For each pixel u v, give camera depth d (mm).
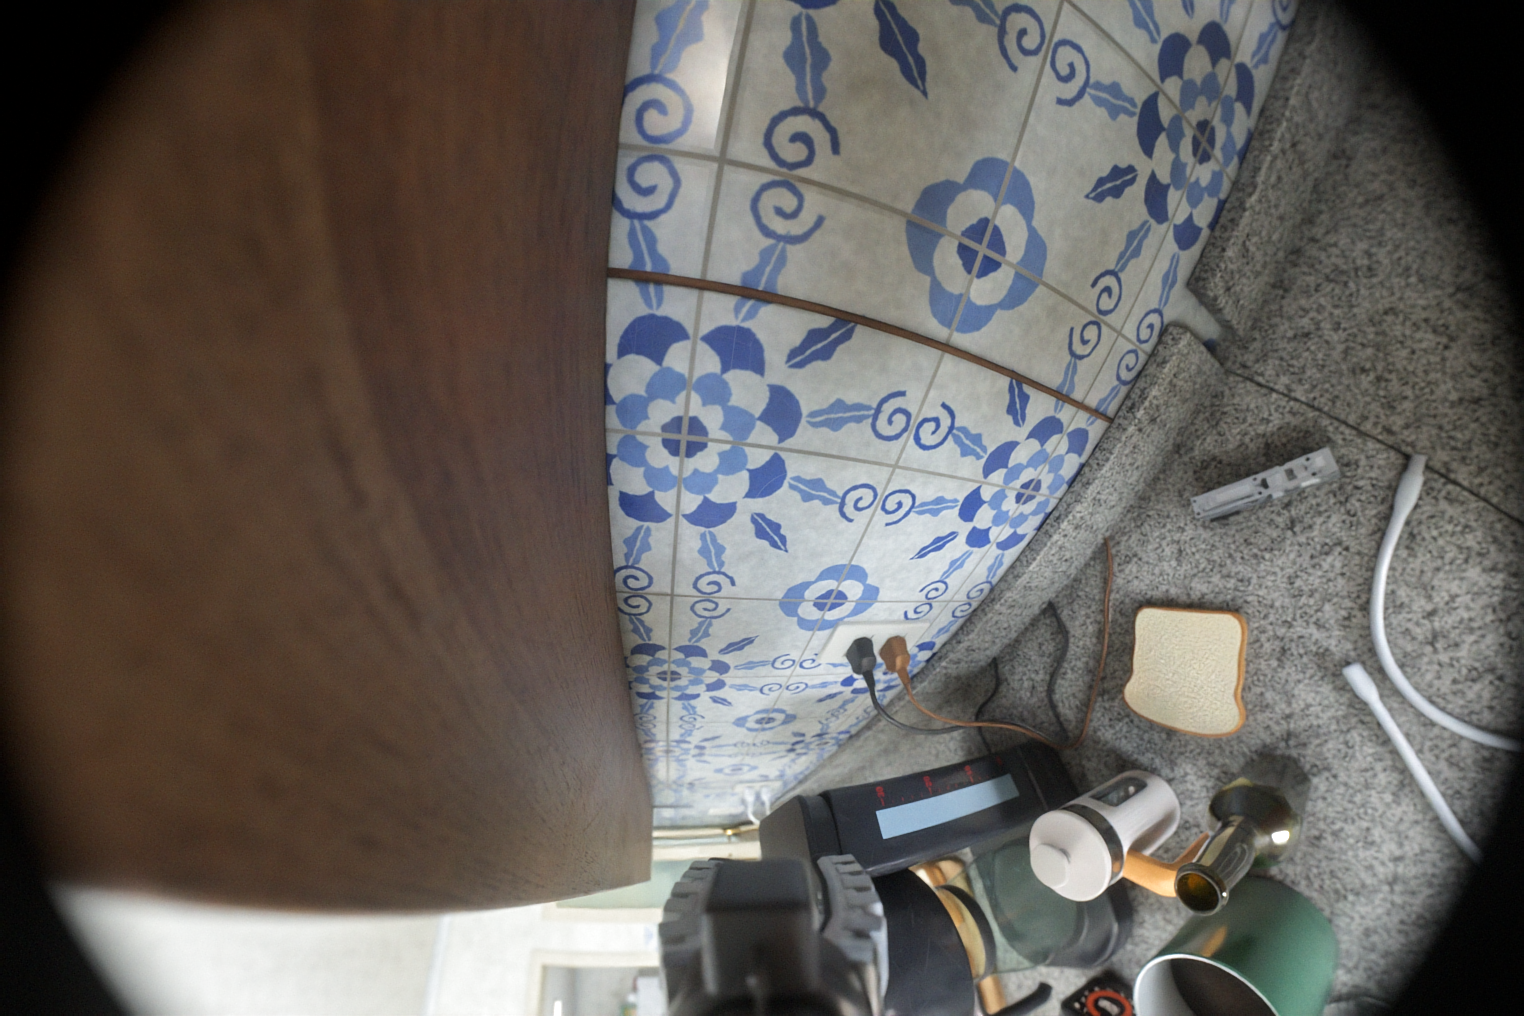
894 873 257
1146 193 126
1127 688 257
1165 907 161
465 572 70
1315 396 122
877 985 57
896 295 173
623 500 240
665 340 178
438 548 60
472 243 52
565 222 90
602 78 77
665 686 415
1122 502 276
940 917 201
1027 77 96
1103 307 177
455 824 56
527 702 105
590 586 198
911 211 145
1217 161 103
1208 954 80
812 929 50
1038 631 386
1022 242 153
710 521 261
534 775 106
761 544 281
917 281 169
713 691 435
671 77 99
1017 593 345
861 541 292
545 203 75
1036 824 216
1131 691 252
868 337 188
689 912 91
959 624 409
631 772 418
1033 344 195
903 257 160
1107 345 195
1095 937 186
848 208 143
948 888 261
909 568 324
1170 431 225
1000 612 365
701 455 226
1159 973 107
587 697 193
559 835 124
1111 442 237
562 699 145
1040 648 379
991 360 201
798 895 55
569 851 135
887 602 354
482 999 979
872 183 136
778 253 156
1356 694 89
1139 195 128
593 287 134
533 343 91
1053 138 115
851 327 184
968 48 90
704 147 121
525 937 1300
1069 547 307
